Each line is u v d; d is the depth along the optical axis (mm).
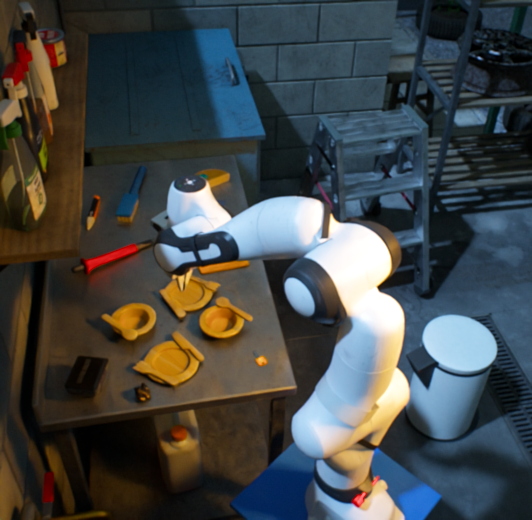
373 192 2866
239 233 1192
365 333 1068
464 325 2422
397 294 3159
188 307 1798
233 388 1615
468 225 3591
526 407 2696
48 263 1820
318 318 1052
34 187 1255
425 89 4785
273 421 1734
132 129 2419
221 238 1201
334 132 2763
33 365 1688
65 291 1840
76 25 3048
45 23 2531
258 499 1494
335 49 3396
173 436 1889
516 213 3693
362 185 2903
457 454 2512
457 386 2333
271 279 3199
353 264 1057
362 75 3524
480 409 2674
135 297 1834
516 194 3833
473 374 2293
